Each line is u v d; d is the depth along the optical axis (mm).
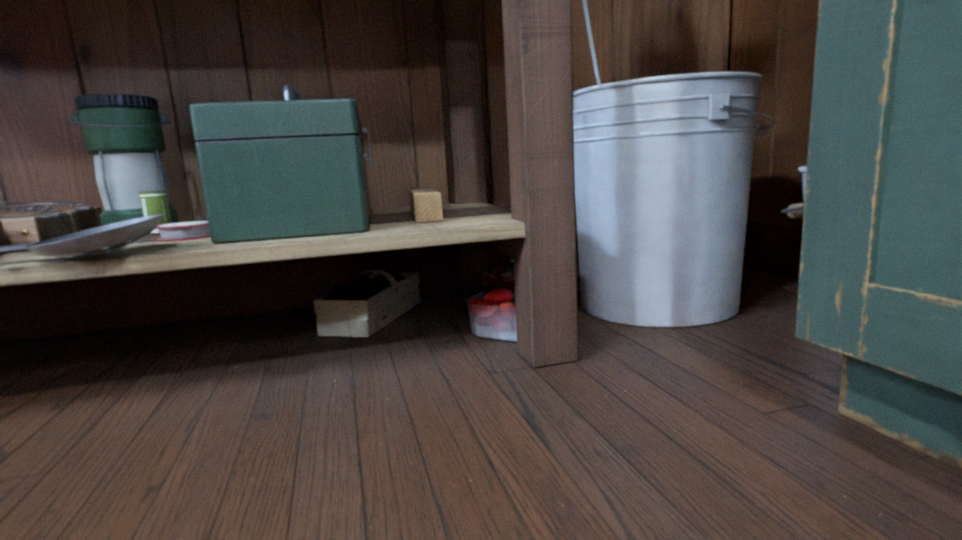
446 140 1073
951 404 444
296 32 1003
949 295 387
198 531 423
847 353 460
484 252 1091
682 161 778
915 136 397
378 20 1034
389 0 1032
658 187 793
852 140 435
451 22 994
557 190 668
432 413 598
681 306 830
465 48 1009
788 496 422
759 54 1148
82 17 919
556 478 462
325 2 1006
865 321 441
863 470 451
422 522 416
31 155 937
